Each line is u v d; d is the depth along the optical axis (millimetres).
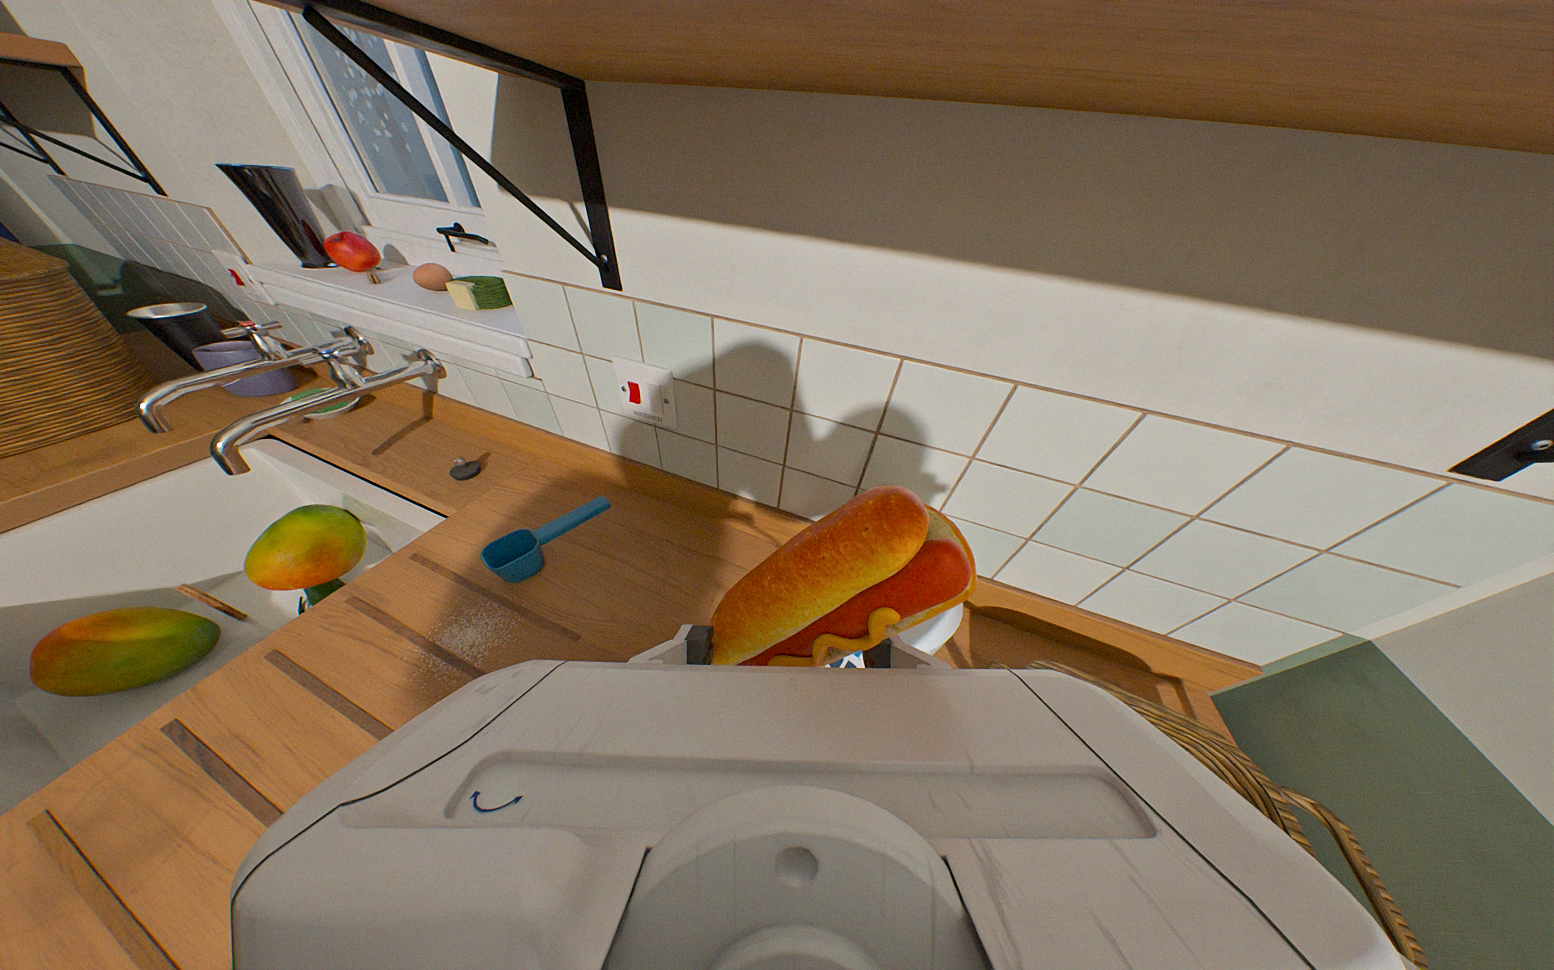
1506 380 201
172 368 723
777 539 522
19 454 500
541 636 390
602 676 104
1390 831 278
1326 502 263
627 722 86
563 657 376
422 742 74
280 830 52
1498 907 225
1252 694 395
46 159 648
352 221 674
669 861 50
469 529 491
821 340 327
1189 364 249
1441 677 278
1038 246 240
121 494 514
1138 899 50
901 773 75
